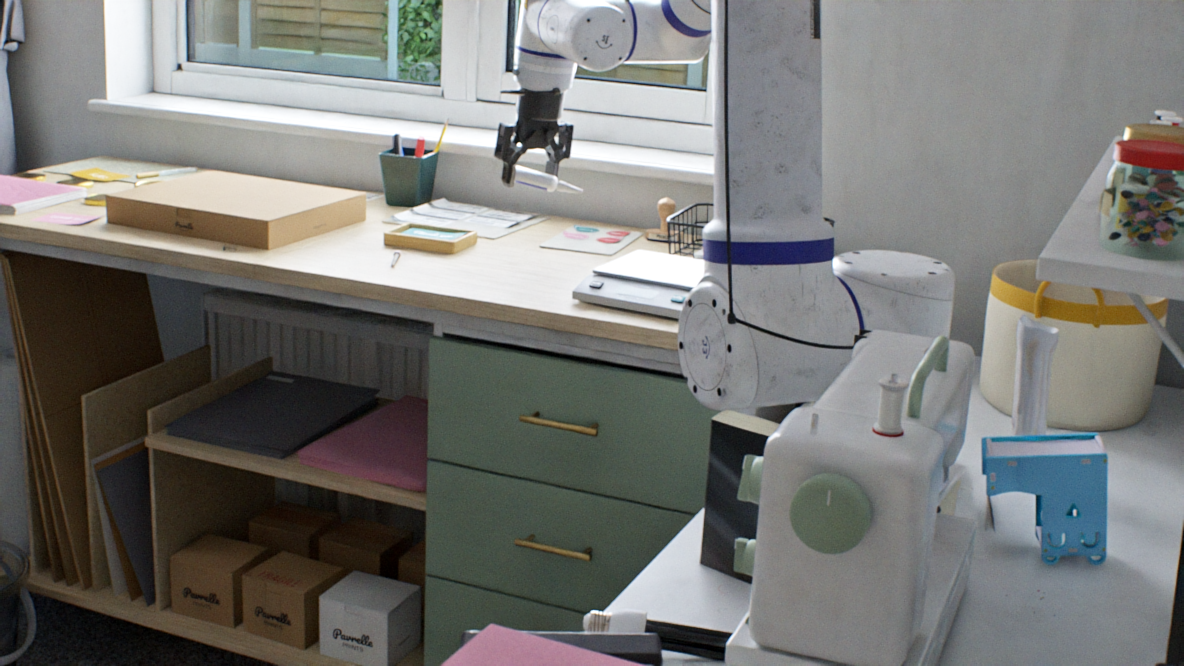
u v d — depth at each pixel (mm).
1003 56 2420
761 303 1748
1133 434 2186
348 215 2629
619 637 897
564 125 2450
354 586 2611
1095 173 1626
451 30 2974
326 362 3012
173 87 3279
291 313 3010
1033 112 2422
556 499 2273
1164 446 2141
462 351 2275
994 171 2471
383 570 2765
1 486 2858
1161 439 2170
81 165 3049
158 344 3003
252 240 2445
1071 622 1591
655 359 2145
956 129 2479
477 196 2871
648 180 2722
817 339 1767
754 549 1361
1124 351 2146
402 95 3055
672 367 2162
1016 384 1977
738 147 1748
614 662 701
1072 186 2426
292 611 2599
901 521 1254
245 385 2837
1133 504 1922
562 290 2278
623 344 2160
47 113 3248
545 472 2269
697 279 2220
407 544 2832
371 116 3092
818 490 1246
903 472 1245
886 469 1250
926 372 1357
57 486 2736
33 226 2527
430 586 2408
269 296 3125
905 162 2527
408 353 2928
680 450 2169
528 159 2777
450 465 2335
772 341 1742
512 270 2382
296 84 3150
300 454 2514
